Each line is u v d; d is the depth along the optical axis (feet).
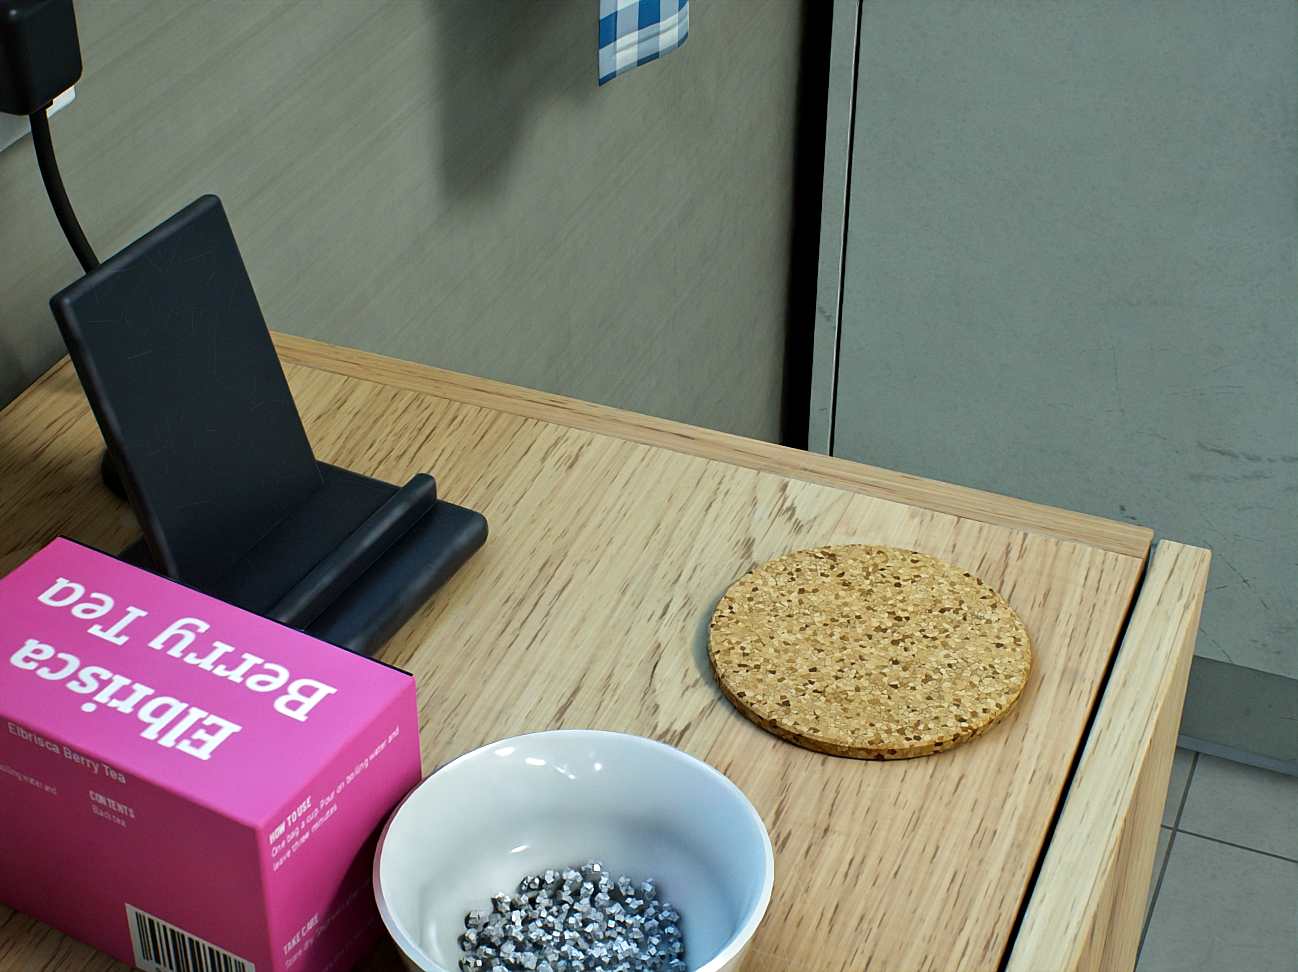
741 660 2.253
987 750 2.175
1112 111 5.309
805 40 5.633
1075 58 5.272
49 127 2.687
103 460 2.539
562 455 2.585
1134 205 5.417
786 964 1.946
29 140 2.655
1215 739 6.451
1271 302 5.419
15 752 1.853
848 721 2.179
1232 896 6.014
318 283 3.433
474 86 3.813
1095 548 2.448
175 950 1.882
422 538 2.362
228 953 1.841
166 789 1.766
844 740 2.156
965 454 5.987
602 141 4.445
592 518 2.484
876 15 5.403
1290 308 5.409
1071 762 2.177
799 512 2.497
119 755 1.793
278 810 1.747
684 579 2.394
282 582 2.298
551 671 2.267
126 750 1.798
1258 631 5.940
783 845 2.066
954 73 5.408
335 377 2.718
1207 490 5.767
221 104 3.048
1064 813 2.113
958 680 2.231
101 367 2.160
